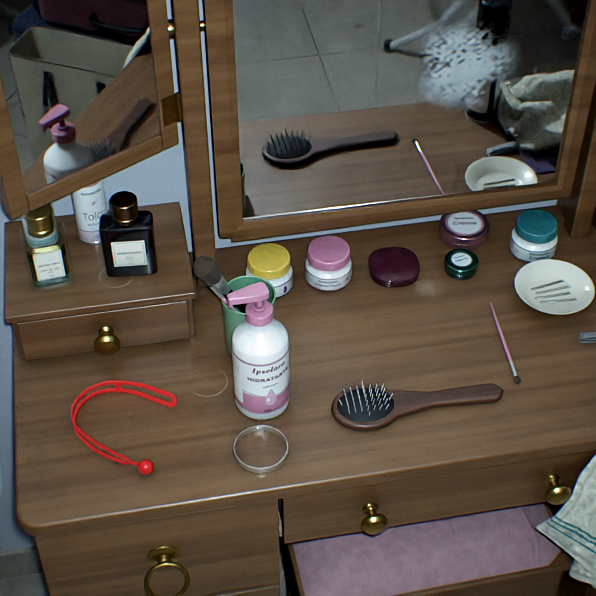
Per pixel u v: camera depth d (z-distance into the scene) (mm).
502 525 1729
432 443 1454
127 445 1452
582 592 1793
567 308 1617
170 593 1528
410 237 1729
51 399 1506
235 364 1429
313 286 1646
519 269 1679
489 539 1715
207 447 1450
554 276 1660
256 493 1404
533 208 1777
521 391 1514
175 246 1574
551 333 1589
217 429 1470
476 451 1445
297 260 1694
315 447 1449
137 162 1599
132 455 1441
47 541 1401
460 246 1703
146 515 1391
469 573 1707
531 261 1681
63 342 1528
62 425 1475
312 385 1522
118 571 1471
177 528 1432
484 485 1492
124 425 1475
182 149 1598
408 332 1590
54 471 1424
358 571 1679
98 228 1561
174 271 1539
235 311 1486
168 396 1509
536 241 1658
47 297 1505
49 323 1500
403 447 1449
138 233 1483
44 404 1500
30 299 1502
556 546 1739
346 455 1440
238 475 1419
